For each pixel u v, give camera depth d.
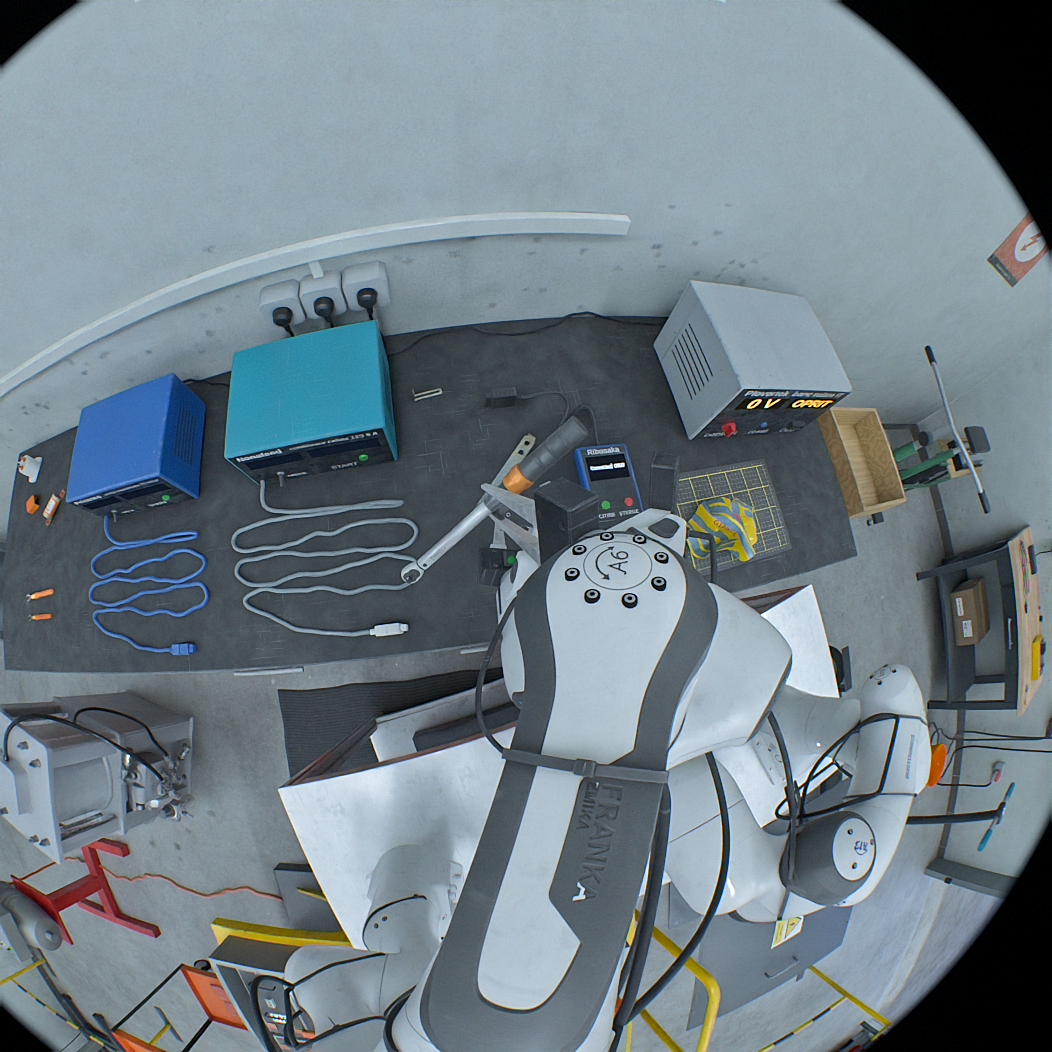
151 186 0.408
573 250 0.744
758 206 0.570
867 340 0.986
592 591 0.179
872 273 0.667
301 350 0.744
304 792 0.688
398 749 1.399
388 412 0.777
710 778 0.341
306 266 0.694
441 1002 0.085
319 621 0.788
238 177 0.461
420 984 0.103
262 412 0.714
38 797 0.689
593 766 0.128
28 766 0.711
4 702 1.518
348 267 0.718
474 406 0.885
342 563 0.813
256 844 1.426
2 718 0.739
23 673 1.569
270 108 0.359
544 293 0.872
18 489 0.874
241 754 1.525
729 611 0.247
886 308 0.793
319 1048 0.180
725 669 0.227
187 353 0.833
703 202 0.590
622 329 0.934
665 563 0.182
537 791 0.135
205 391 0.913
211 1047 0.970
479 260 0.758
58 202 0.333
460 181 0.564
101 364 0.752
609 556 0.190
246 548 0.822
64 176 0.296
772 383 0.634
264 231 0.586
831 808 0.334
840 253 0.637
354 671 1.609
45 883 1.220
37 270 0.429
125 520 0.841
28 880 1.198
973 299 0.567
